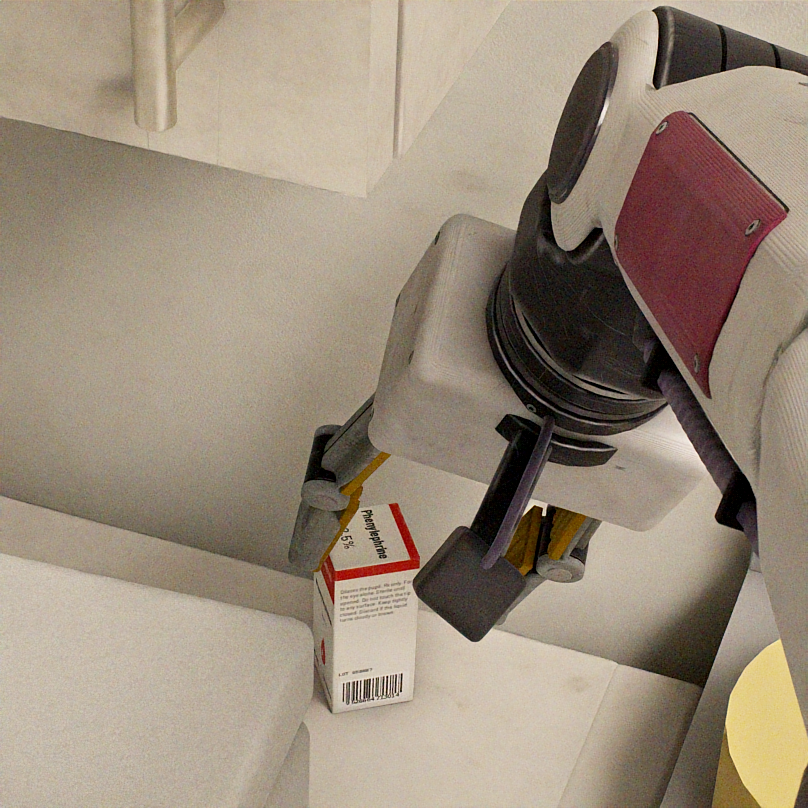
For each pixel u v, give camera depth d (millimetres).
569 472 729
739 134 517
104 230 974
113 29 576
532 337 680
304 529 851
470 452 730
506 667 957
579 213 607
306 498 820
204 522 1051
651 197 537
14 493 1082
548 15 846
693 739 859
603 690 949
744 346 438
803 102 519
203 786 633
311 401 989
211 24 555
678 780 843
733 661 892
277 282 959
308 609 980
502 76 867
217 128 583
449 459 737
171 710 654
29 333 1022
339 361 971
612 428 701
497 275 714
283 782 690
